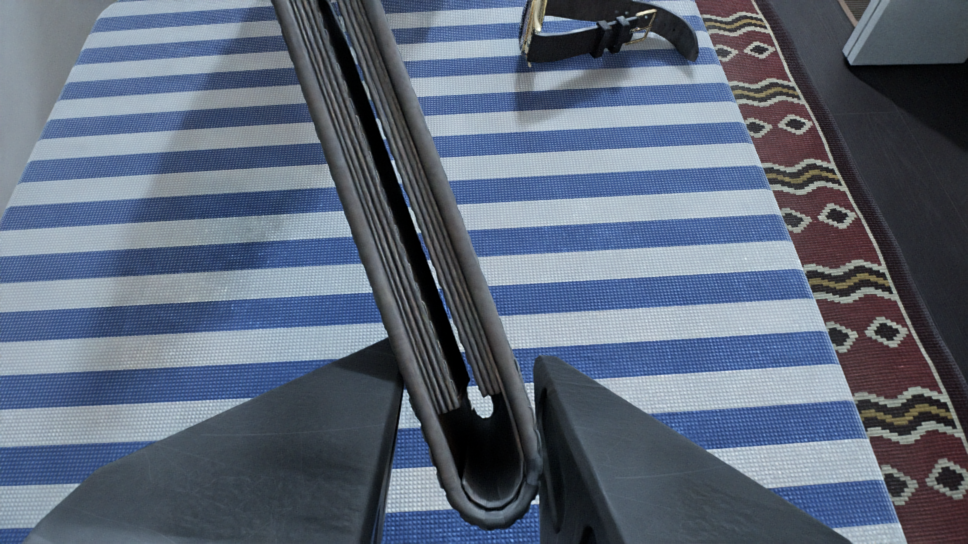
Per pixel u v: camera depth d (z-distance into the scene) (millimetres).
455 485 80
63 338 244
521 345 239
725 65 1649
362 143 87
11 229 275
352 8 90
